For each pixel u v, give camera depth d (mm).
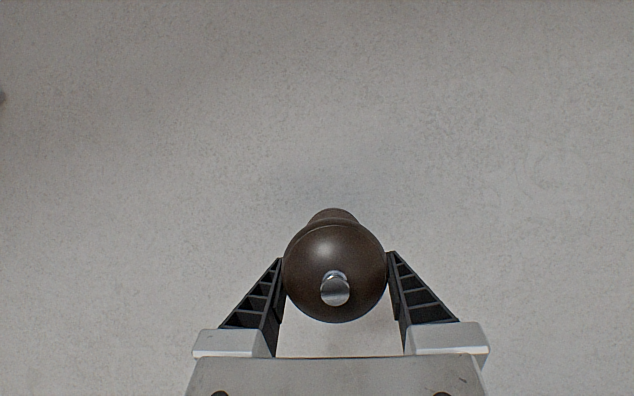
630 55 221
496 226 236
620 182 226
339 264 121
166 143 255
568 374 235
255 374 81
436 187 238
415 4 234
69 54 259
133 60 255
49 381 275
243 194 251
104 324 267
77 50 259
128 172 259
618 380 232
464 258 239
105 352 268
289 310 252
